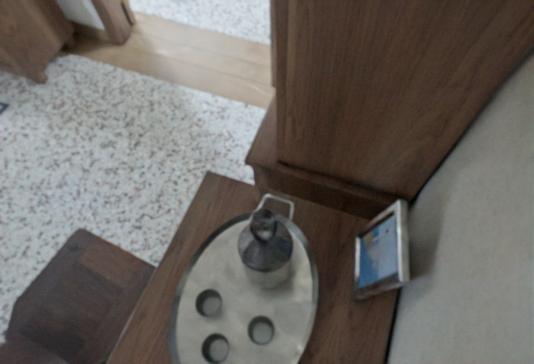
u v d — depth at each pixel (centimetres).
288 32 56.8
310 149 82.0
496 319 35.8
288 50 59.8
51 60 217.9
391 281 57.3
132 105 202.0
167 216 172.1
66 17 209.3
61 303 111.9
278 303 70.7
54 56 219.3
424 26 48.6
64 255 118.5
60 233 170.0
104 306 111.1
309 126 74.9
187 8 235.2
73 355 105.5
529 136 41.0
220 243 76.4
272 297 71.3
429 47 50.9
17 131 196.0
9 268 163.7
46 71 214.2
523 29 45.3
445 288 50.5
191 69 212.6
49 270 116.5
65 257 118.2
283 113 74.5
